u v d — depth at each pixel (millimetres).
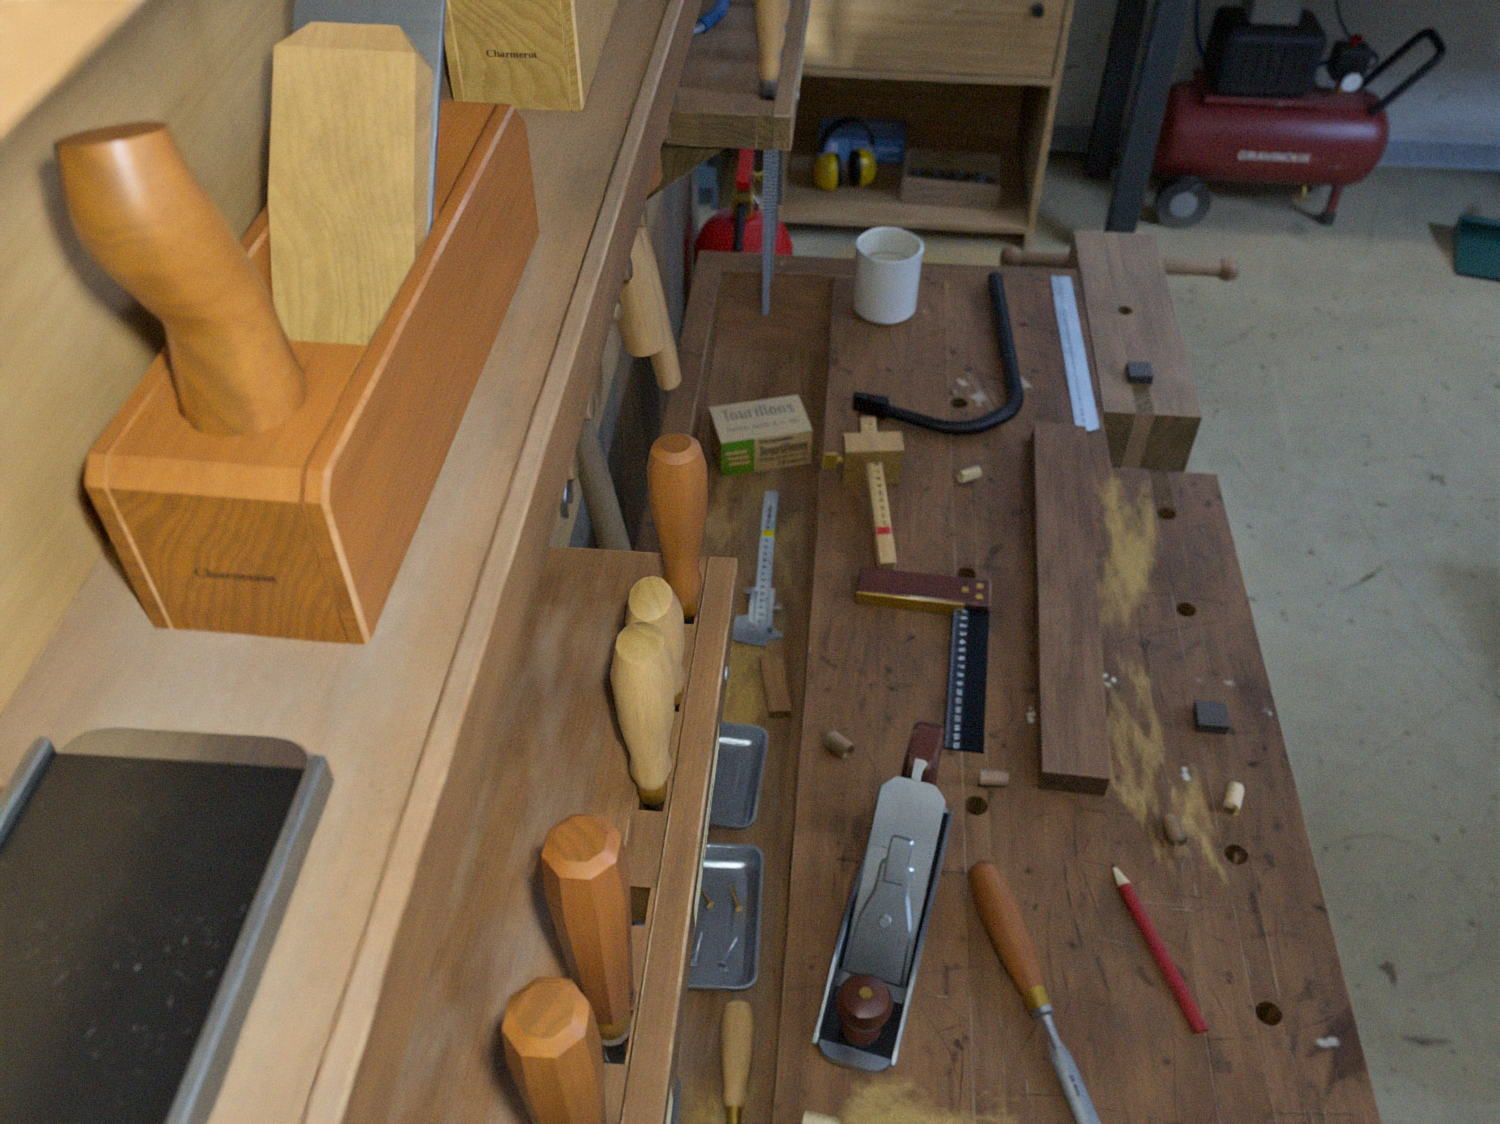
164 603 360
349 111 396
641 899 552
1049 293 1671
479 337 446
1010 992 995
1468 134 3596
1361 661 2365
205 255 299
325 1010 288
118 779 323
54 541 367
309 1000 290
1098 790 1118
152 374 353
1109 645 1246
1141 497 1395
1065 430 1434
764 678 1276
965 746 1157
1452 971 1936
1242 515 2639
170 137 289
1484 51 3434
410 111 394
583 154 565
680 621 542
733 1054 1000
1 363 339
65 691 352
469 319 433
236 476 327
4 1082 269
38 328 353
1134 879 1065
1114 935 1030
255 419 334
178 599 358
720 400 1606
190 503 331
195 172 433
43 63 144
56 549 368
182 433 336
